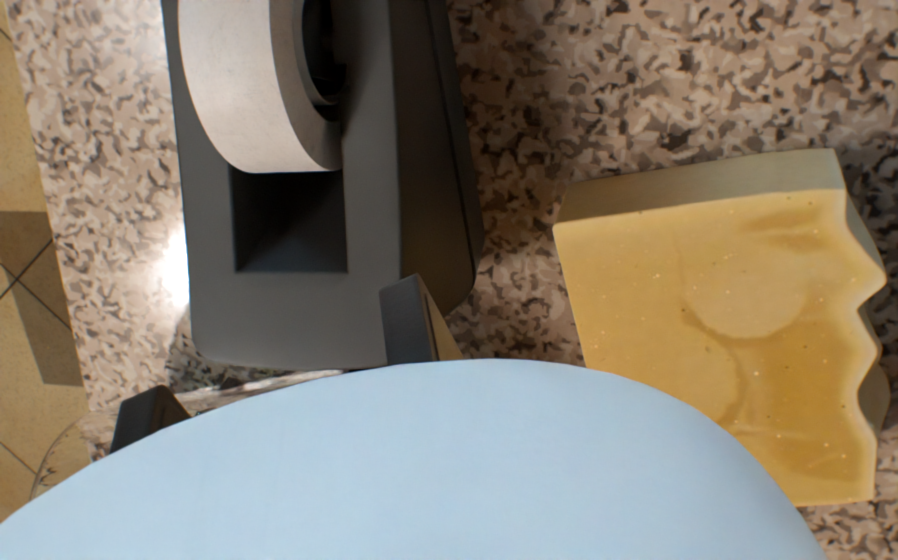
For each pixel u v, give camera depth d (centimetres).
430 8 20.7
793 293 21.5
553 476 5.1
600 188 23.3
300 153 19.1
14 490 176.7
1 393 165.2
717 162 22.8
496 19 22.7
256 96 18.1
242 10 17.6
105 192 27.9
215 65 18.0
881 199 22.5
